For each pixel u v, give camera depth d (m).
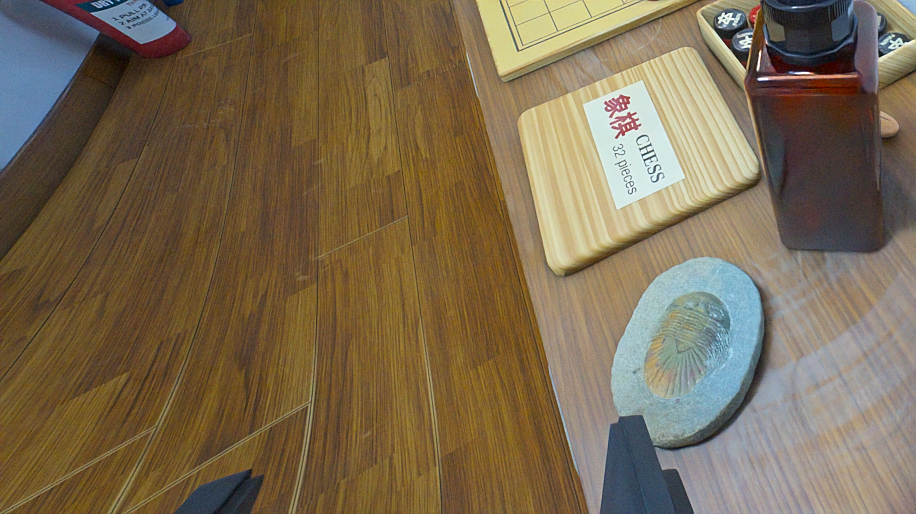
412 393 1.190
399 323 1.293
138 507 1.160
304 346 1.284
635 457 0.138
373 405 1.185
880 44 0.532
